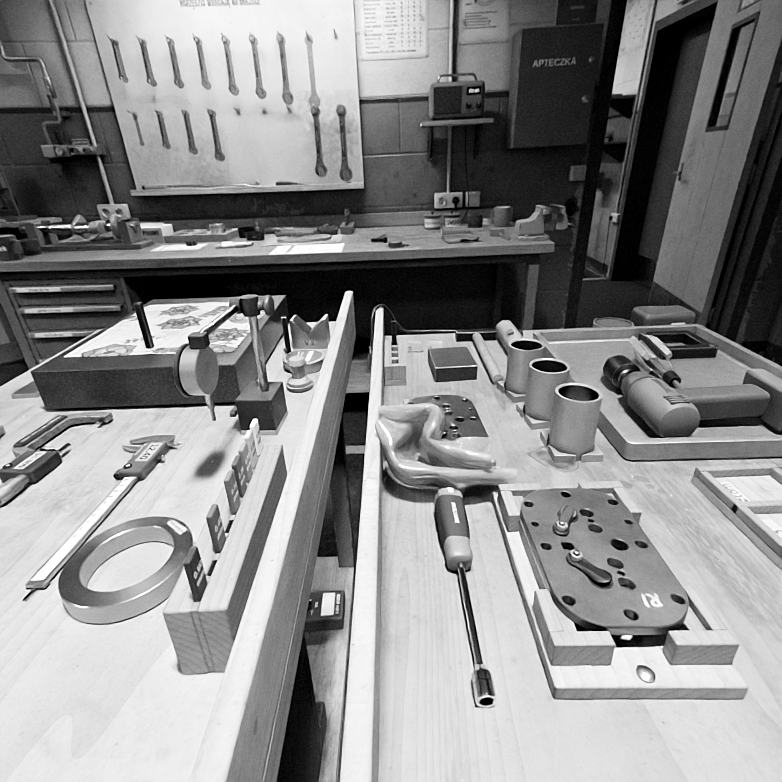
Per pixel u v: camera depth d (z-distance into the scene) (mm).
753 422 700
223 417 700
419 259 1987
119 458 612
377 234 2338
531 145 2306
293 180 2491
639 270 4732
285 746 545
